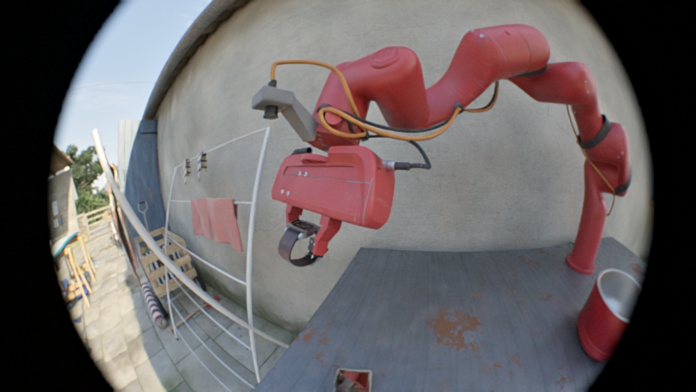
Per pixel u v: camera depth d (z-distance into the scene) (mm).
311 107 580
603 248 167
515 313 204
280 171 272
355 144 219
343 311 314
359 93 204
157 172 1445
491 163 425
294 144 636
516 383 81
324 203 189
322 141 231
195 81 828
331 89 208
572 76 80
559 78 111
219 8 418
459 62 190
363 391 136
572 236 322
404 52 151
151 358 345
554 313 147
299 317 889
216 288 1310
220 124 776
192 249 1338
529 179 382
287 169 264
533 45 95
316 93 561
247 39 605
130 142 959
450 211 502
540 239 392
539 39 84
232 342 810
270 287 907
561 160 312
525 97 325
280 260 809
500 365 125
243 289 1057
